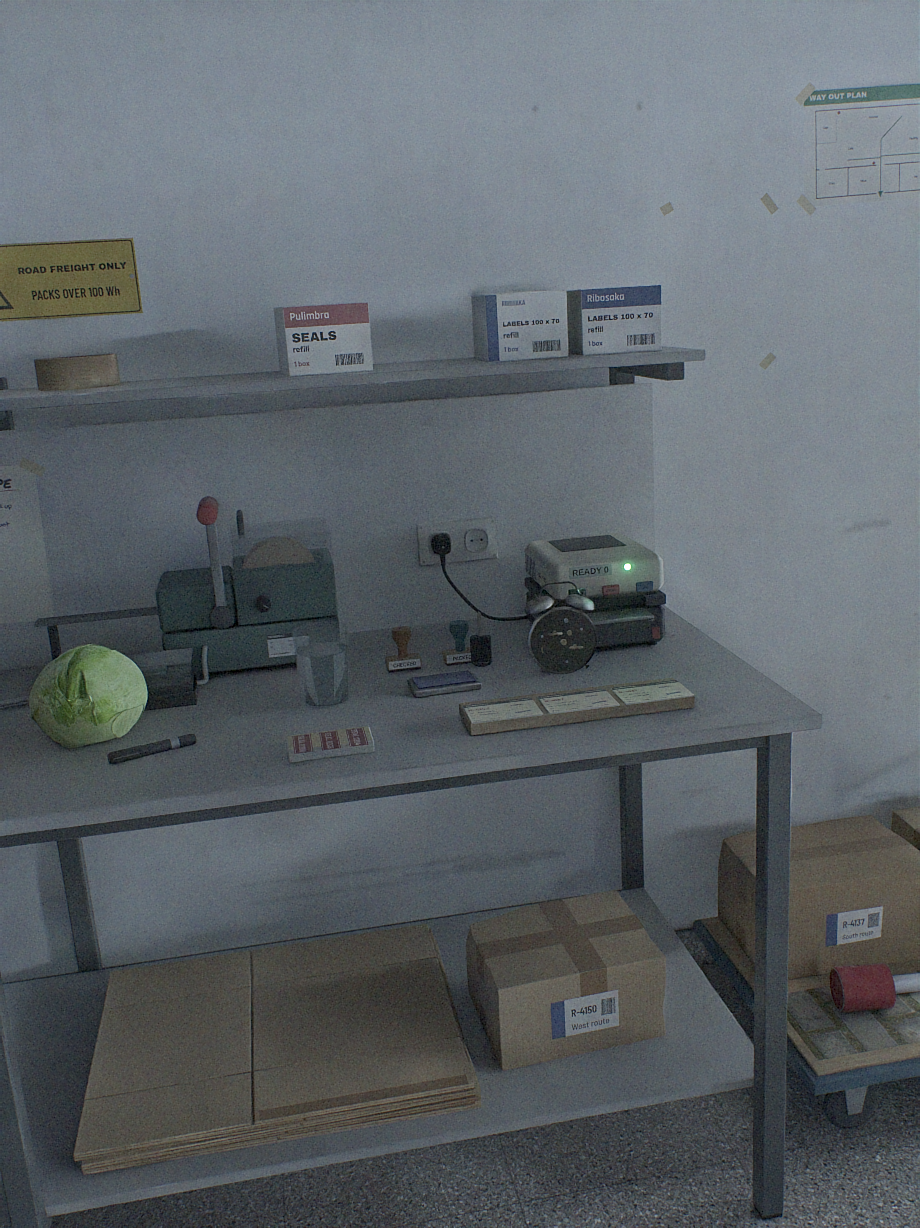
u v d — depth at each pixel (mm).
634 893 2439
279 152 2016
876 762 2568
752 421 2308
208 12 1940
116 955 2339
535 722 1636
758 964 1776
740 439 2313
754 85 2142
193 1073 1875
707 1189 1953
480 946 1985
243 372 2098
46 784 1543
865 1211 1887
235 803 1491
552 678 1847
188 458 2042
